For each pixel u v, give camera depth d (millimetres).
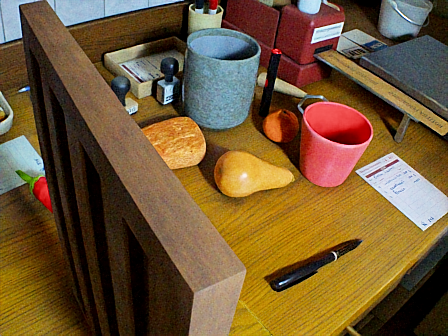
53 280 502
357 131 674
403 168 734
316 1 791
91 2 792
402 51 921
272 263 561
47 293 488
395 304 1043
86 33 816
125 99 754
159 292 163
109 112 191
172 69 737
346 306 523
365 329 1379
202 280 134
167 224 149
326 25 814
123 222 179
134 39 899
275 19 855
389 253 592
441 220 651
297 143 751
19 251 525
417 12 1069
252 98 734
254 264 557
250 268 552
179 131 681
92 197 235
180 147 655
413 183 708
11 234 542
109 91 203
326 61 829
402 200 674
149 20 893
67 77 209
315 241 596
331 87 906
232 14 947
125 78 705
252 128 768
